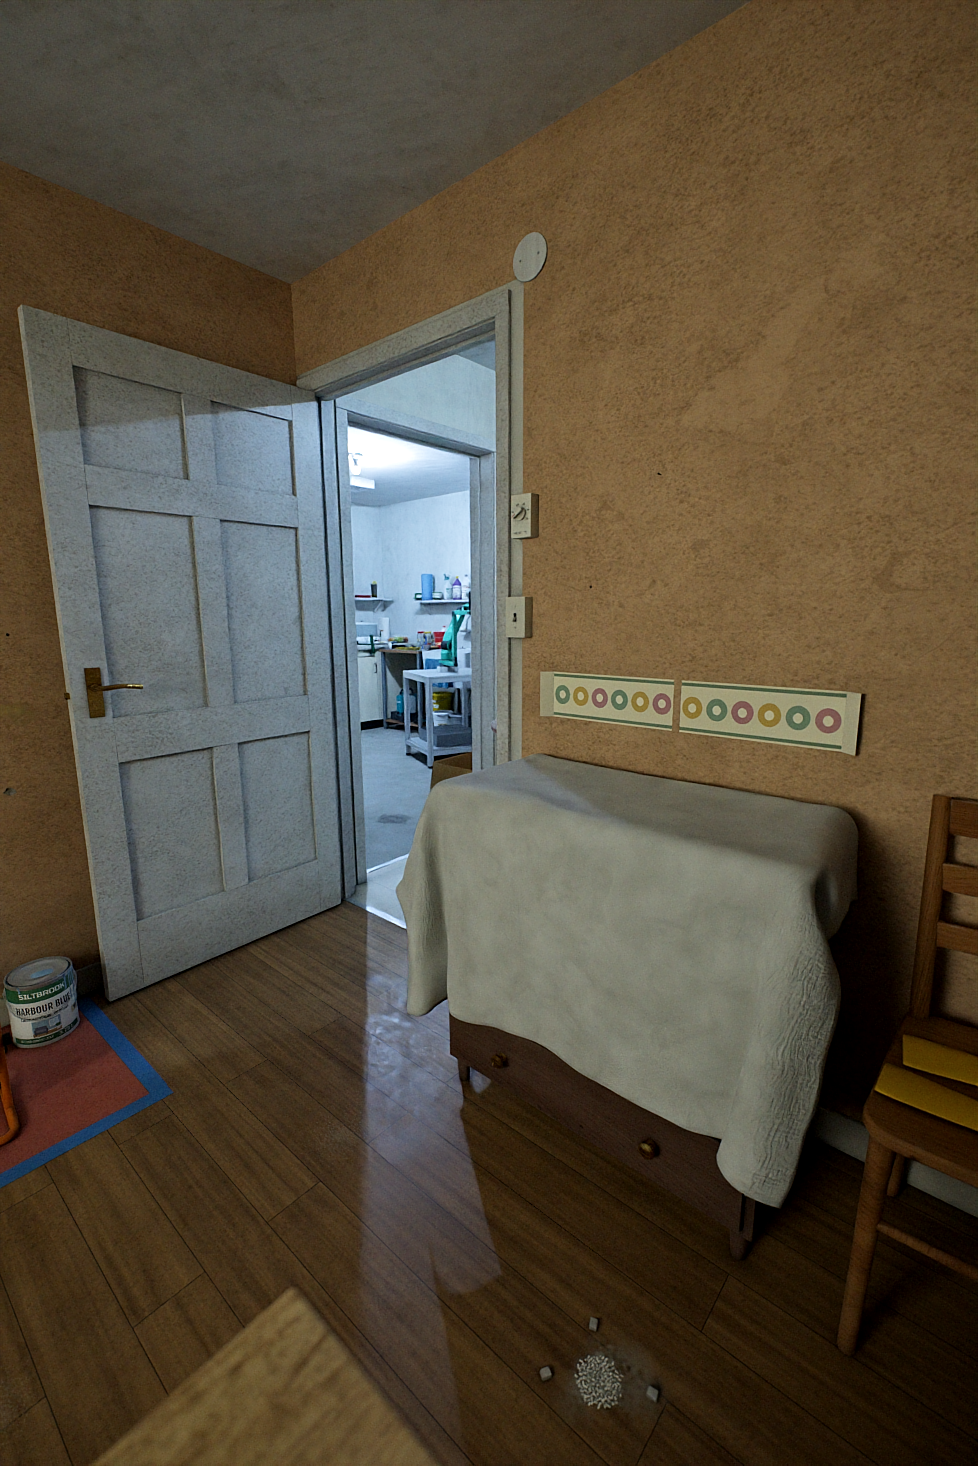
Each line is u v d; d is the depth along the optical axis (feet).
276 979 7.149
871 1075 4.643
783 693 4.666
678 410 4.881
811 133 4.074
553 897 4.375
